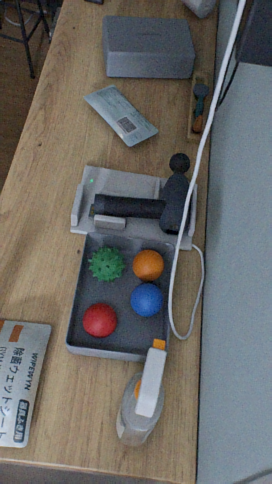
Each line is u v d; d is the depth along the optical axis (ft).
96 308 2.701
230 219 2.640
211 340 2.647
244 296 2.107
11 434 2.436
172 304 3.005
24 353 2.587
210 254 3.071
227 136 3.156
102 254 2.872
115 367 2.748
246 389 1.886
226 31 4.031
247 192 2.355
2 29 8.325
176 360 2.813
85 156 3.584
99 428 2.567
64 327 2.841
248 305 2.024
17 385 2.492
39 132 3.655
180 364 2.803
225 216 2.789
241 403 1.927
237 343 2.108
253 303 1.956
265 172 2.094
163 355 2.042
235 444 1.937
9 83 7.673
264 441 1.619
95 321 2.665
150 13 4.616
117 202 3.143
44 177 3.430
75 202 3.141
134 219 3.286
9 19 8.486
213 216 3.183
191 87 4.090
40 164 3.489
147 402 1.957
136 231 3.234
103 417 2.598
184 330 2.920
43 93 3.882
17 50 8.103
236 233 2.444
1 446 2.475
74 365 2.728
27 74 7.835
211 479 2.238
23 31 7.266
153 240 3.211
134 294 2.815
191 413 2.664
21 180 3.390
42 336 2.711
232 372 2.122
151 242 3.057
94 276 3.036
